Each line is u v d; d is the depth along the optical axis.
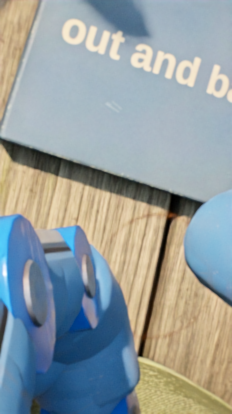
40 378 0.125
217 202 0.136
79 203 0.373
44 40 0.346
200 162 0.373
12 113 0.345
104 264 0.123
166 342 0.393
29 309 0.077
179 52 0.364
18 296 0.075
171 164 0.369
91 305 0.113
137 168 0.365
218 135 0.374
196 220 0.137
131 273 0.384
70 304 0.099
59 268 0.096
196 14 0.365
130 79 0.359
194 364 0.399
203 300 0.397
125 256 0.383
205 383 0.402
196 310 0.396
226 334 0.403
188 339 0.397
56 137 0.352
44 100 0.349
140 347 0.407
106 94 0.357
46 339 0.082
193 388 0.383
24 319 0.075
